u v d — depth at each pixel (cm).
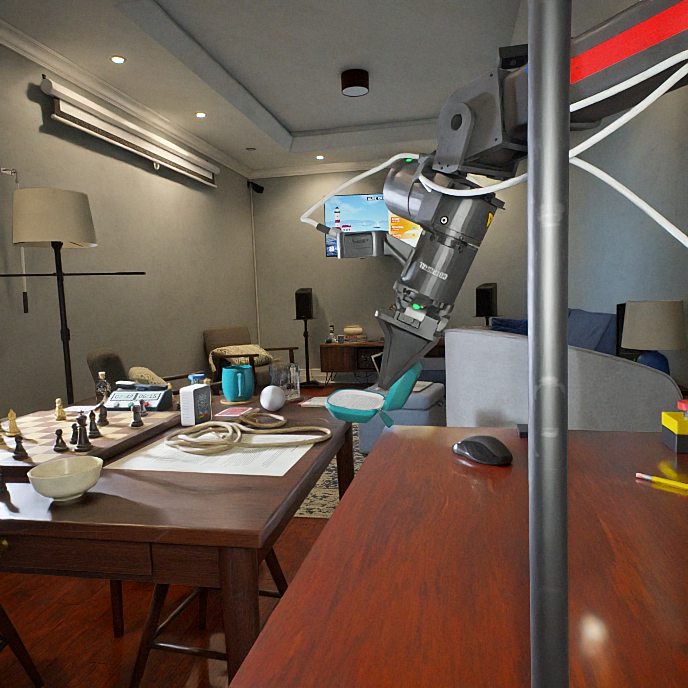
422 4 298.6
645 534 59.8
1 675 152.5
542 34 23.5
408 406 315.7
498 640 42.8
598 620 45.0
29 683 148.8
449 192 43.0
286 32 324.2
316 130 517.5
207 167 482.9
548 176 24.0
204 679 146.7
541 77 23.7
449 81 409.8
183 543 68.9
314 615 46.9
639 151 292.6
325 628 45.0
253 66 370.3
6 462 93.1
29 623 175.9
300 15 305.3
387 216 563.3
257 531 66.8
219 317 521.3
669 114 253.2
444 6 301.7
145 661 135.4
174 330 436.7
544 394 25.0
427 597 49.0
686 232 236.0
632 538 59.0
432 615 46.3
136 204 387.7
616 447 91.2
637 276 297.6
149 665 153.2
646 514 64.9
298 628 45.2
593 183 385.5
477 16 314.2
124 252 372.3
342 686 38.5
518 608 46.9
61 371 311.1
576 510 66.5
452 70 389.5
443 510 67.8
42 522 72.7
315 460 93.8
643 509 66.3
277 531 87.7
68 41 290.7
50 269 304.2
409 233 565.0
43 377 297.6
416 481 78.2
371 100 443.7
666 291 258.4
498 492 73.0
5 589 197.2
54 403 305.3
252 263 610.4
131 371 320.4
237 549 71.4
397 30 326.8
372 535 61.6
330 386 586.7
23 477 90.9
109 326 354.6
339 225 564.3
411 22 317.8
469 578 51.9
